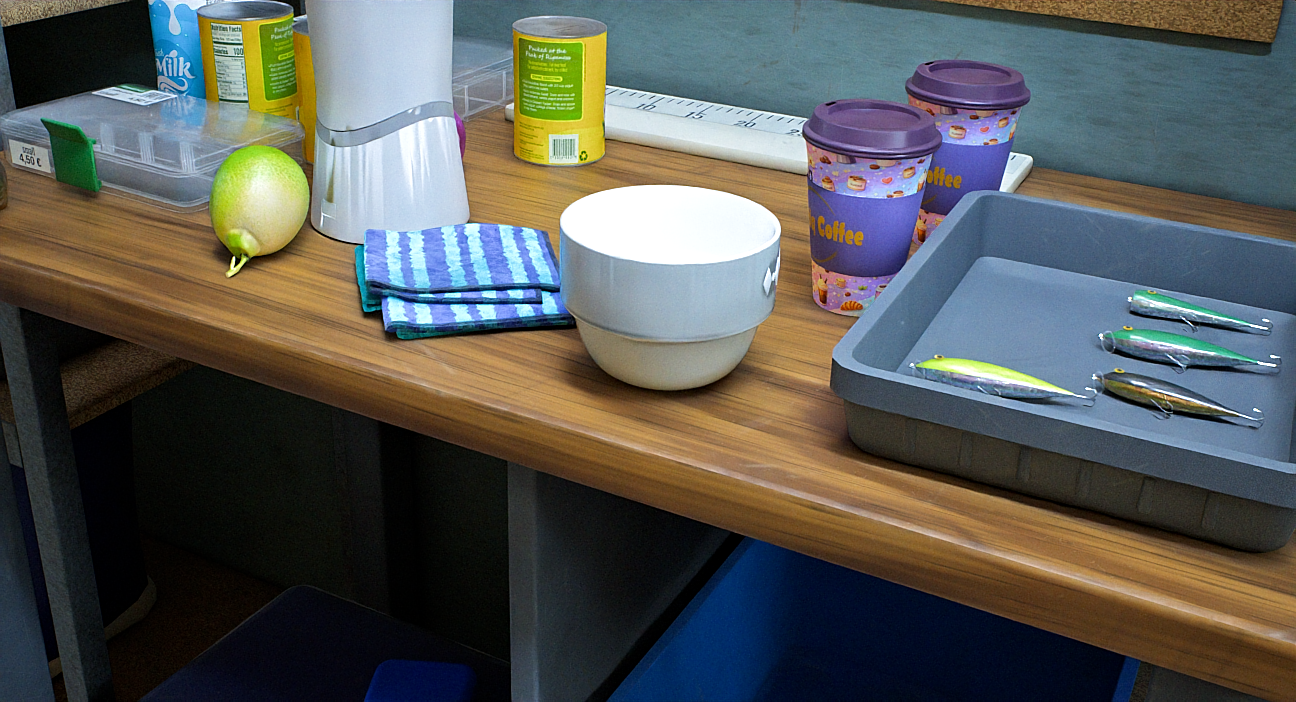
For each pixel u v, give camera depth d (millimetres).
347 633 1287
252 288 840
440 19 882
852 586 1133
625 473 684
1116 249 867
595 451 689
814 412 716
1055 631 600
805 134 801
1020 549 604
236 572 1841
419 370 745
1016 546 606
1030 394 720
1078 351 787
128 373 1290
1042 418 611
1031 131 1123
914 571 623
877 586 1122
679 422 701
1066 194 1061
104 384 1268
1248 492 581
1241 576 590
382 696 1149
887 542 624
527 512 765
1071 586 587
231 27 1057
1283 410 722
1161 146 1079
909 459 662
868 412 658
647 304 679
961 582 613
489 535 1597
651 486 679
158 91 1090
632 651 939
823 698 1125
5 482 1072
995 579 604
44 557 1247
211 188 868
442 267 834
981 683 1105
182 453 1819
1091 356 781
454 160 929
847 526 632
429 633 1297
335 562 1749
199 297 825
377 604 1626
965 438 639
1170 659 577
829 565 1138
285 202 865
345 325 795
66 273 851
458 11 1352
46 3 1093
